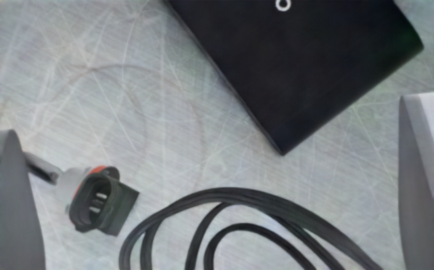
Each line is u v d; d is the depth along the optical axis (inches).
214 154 19.07
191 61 19.17
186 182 19.04
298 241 18.97
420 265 4.37
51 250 18.99
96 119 19.12
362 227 18.98
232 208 19.01
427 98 4.41
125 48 19.19
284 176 19.04
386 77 18.28
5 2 19.25
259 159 19.06
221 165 19.06
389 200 19.00
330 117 18.17
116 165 19.07
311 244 18.85
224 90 19.13
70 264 18.98
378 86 19.12
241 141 19.08
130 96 19.14
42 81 19.17
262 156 19.06
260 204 18.77
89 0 19.24
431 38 19.16
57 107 19.14
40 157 19.09
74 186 18.14
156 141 19.09
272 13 17.98
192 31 17.98
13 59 19.19
